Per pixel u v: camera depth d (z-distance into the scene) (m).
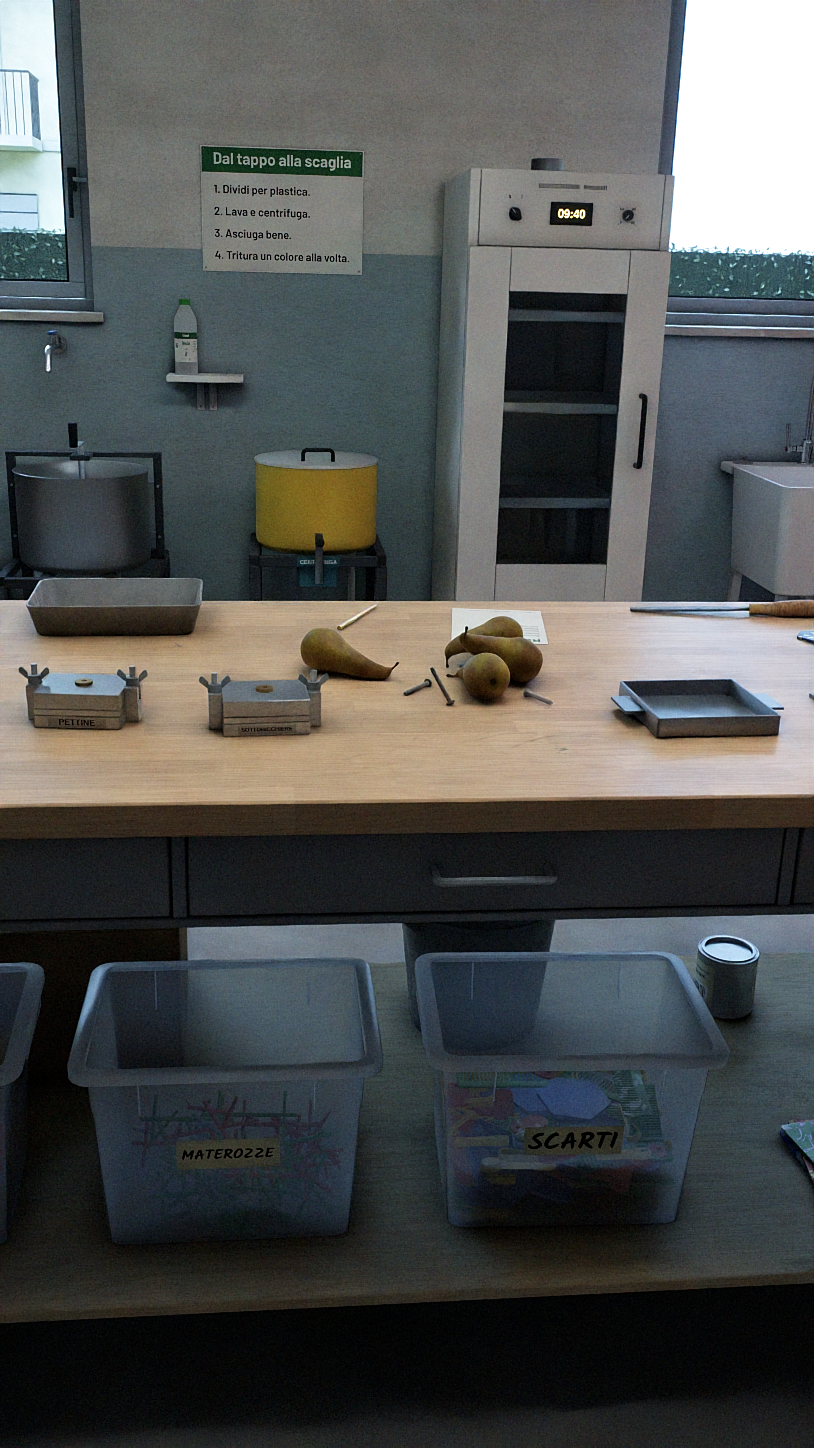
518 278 3.649
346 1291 1.626
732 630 2.092
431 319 4.249
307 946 2.916
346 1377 1.774
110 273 4.113
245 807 1.360
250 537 4.424
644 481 3.869
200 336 4.199
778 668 1.888
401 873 1.435
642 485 3.872
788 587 4.033
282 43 3.950
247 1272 1.653
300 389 4.282
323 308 4.207
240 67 3.960
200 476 4.343
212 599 4.481
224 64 3.954
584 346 4.274
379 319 4.234
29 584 3.838
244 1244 1.701
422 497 4.434
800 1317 1.898
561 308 4.196
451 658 1.896
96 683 1.591
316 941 2.939
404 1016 2.238
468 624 2.082
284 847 1.412
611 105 4.092
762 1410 1.738
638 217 3.655
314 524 3.930
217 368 4.236
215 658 1.866
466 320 3.677
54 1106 1.972
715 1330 1.870
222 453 4.325
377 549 4.079
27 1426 1.686
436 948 2.082
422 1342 1.836
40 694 1.550
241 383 4.258
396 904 1.446
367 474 3.971
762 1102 2.026
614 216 3.648
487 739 1.563
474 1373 1.786
